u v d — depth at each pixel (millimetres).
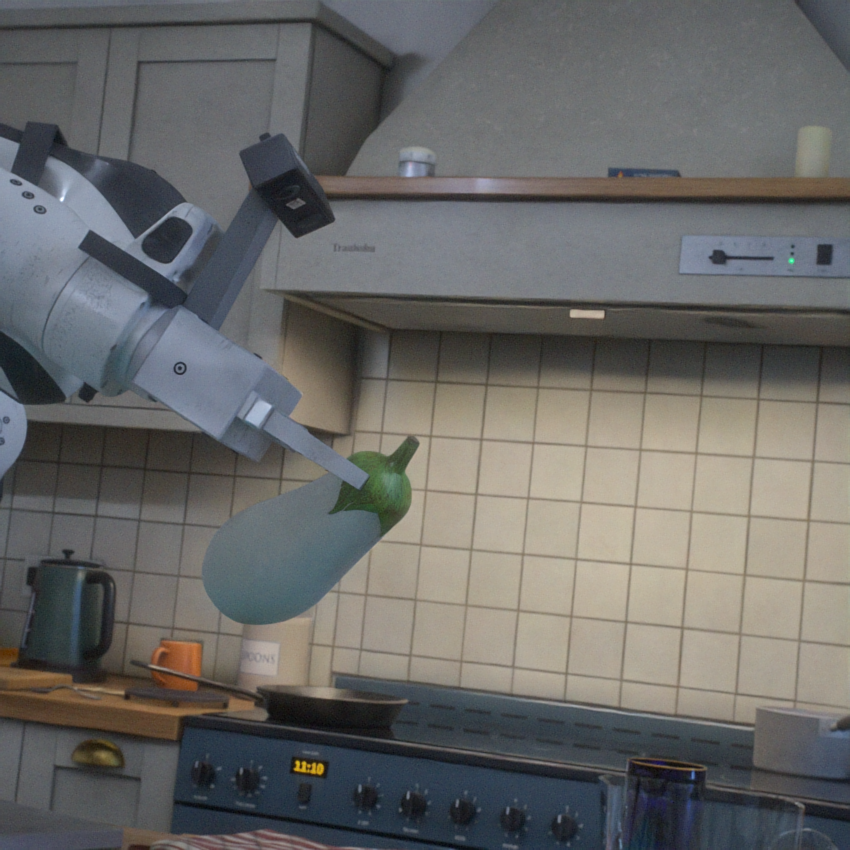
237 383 1145
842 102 3073
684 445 3428
